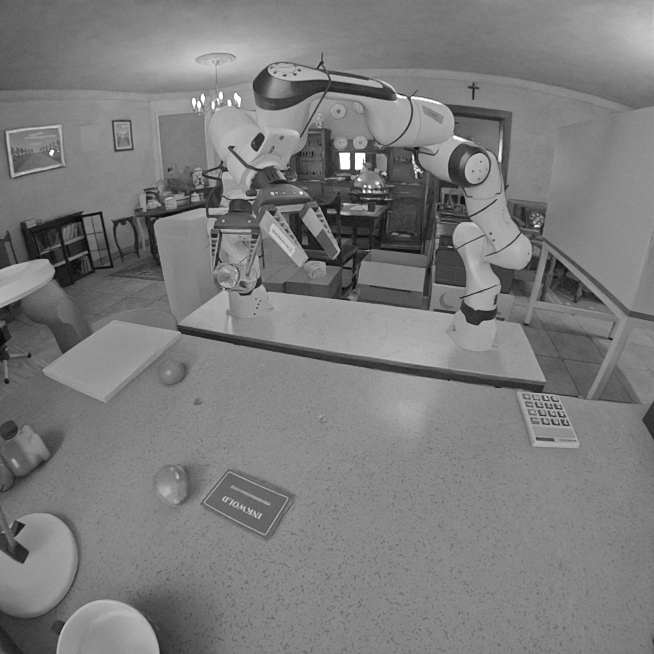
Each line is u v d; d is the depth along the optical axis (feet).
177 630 0.809
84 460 1.495
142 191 15.449
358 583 1.042
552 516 1.187
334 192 14.936
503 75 10.764
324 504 1.393
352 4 6.285
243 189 1.597
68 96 9.298
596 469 1.368
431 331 3.532
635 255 3.030
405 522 1.288
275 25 7.622
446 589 0.981
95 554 1.022
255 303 3.846
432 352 3.157
